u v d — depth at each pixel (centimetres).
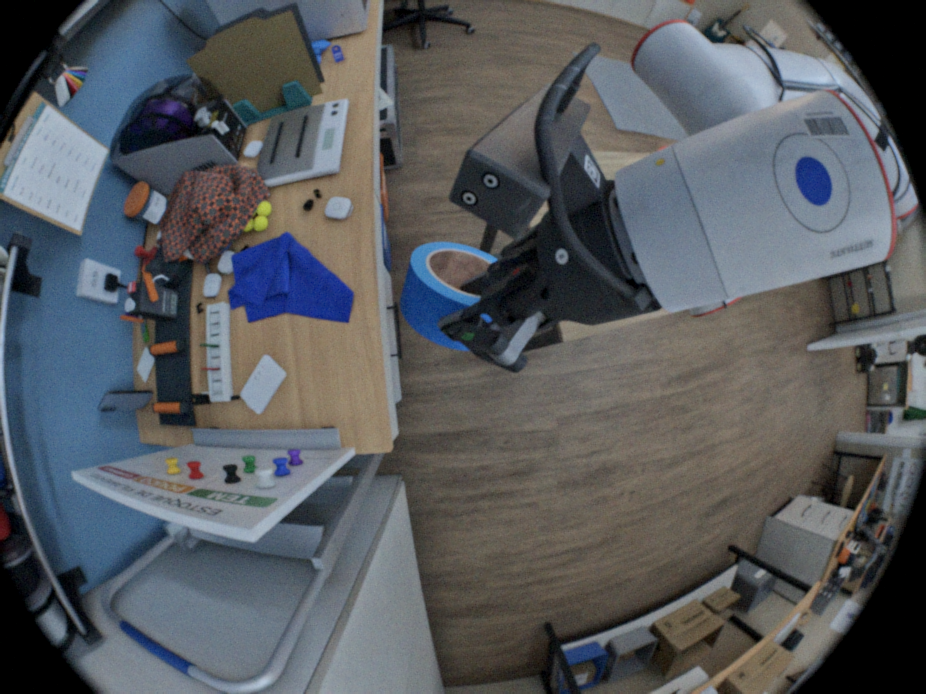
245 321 52.4
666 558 119.2
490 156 9.2
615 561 120.1
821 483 117.3
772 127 5.1
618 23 156.7
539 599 118.7
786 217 5.9
